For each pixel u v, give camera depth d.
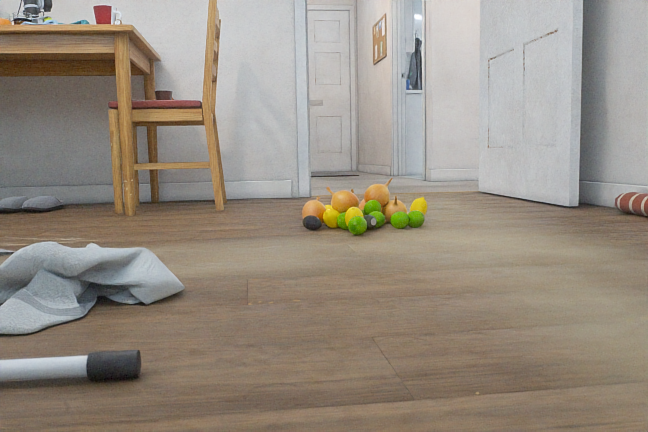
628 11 2.160
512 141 2.817
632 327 0.746
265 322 0.805
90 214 2.419
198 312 0.863
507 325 0.768
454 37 4.481
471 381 0.583
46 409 0.534
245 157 3.090
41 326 0.782
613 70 2.265
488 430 0.479
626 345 0.678
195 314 0.852
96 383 0.595
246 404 0.539
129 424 0.502
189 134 3.040
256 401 0.545
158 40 2.971
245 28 3.021
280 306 0.889
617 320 0.778
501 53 2.900
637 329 0.737
